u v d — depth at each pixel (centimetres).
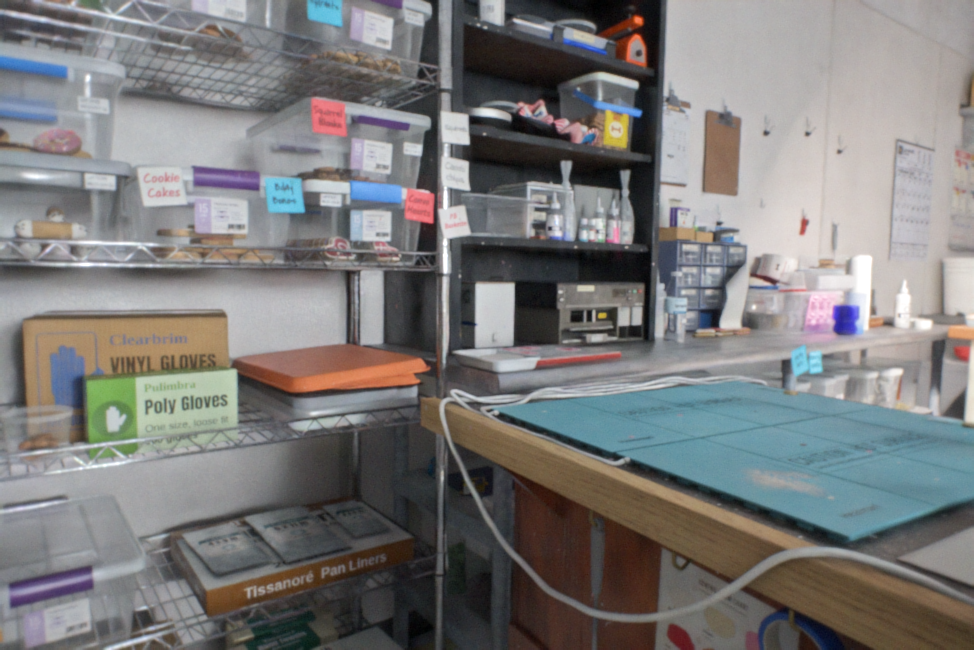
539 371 135.3
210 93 151.6
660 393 125.9
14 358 133.8
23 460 97.1
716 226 247.6
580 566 110.6
